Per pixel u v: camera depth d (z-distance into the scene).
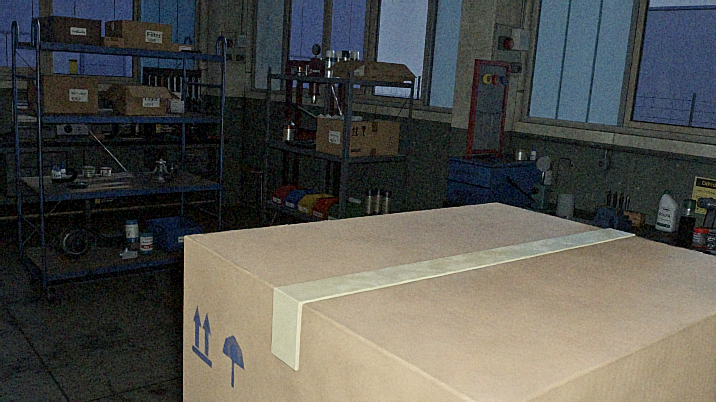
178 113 4.693
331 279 0.667
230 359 0.726
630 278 0.752
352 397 0.541
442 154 5.064
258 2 7.170
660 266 0.815
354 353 0.535
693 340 0.620
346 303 0.604
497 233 0.942
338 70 4.193
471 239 0.893
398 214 1.029
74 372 3.257
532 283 0.707
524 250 0.843
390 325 0.557
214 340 0.758
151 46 4.324
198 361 0.802
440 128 5.059
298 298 0.603
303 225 0.908
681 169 3.634
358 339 0.529
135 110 4.262
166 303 4.321
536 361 0.502
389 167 5.555
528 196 3.853
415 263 0.748
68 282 4.109
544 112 4.426
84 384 3.143
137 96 4.131
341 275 0.689
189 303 0.812
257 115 7.180
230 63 7.166
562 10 4.252
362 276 0.684
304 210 4.605
